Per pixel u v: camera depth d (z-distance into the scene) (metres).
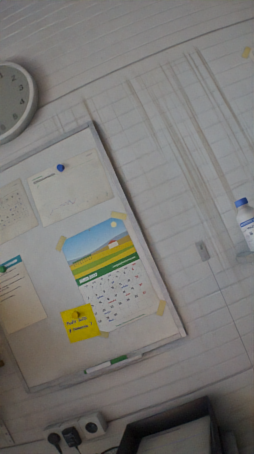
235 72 1.113
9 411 1.149
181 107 1.130
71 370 1.118
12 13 1.244
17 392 1.149
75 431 1.048
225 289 1.081
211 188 1.103
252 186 1.087
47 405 1.132
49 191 1.160
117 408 1.101
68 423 1.078
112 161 1.149
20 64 1.220
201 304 1.087
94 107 1.169
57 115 1.185
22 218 1.167
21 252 1.162
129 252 1.114
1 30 1.246
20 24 1.234
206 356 1.075
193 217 1.106
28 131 1.195
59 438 1.064
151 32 1.160
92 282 1.124
